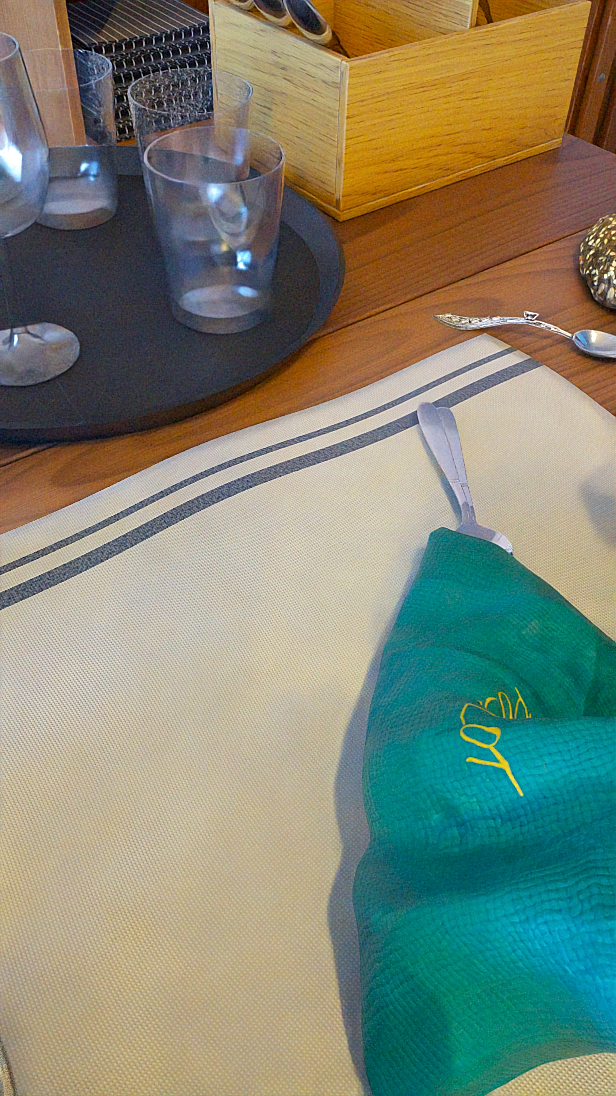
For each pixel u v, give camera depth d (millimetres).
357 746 371
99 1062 290
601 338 573
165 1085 286
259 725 377
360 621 417
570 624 374
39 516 462
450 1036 260
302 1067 290
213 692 388
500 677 329
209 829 345
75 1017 299
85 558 441
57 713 380
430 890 263
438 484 482
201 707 383
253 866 335
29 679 392
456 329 586
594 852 238
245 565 440
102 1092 284
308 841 342
